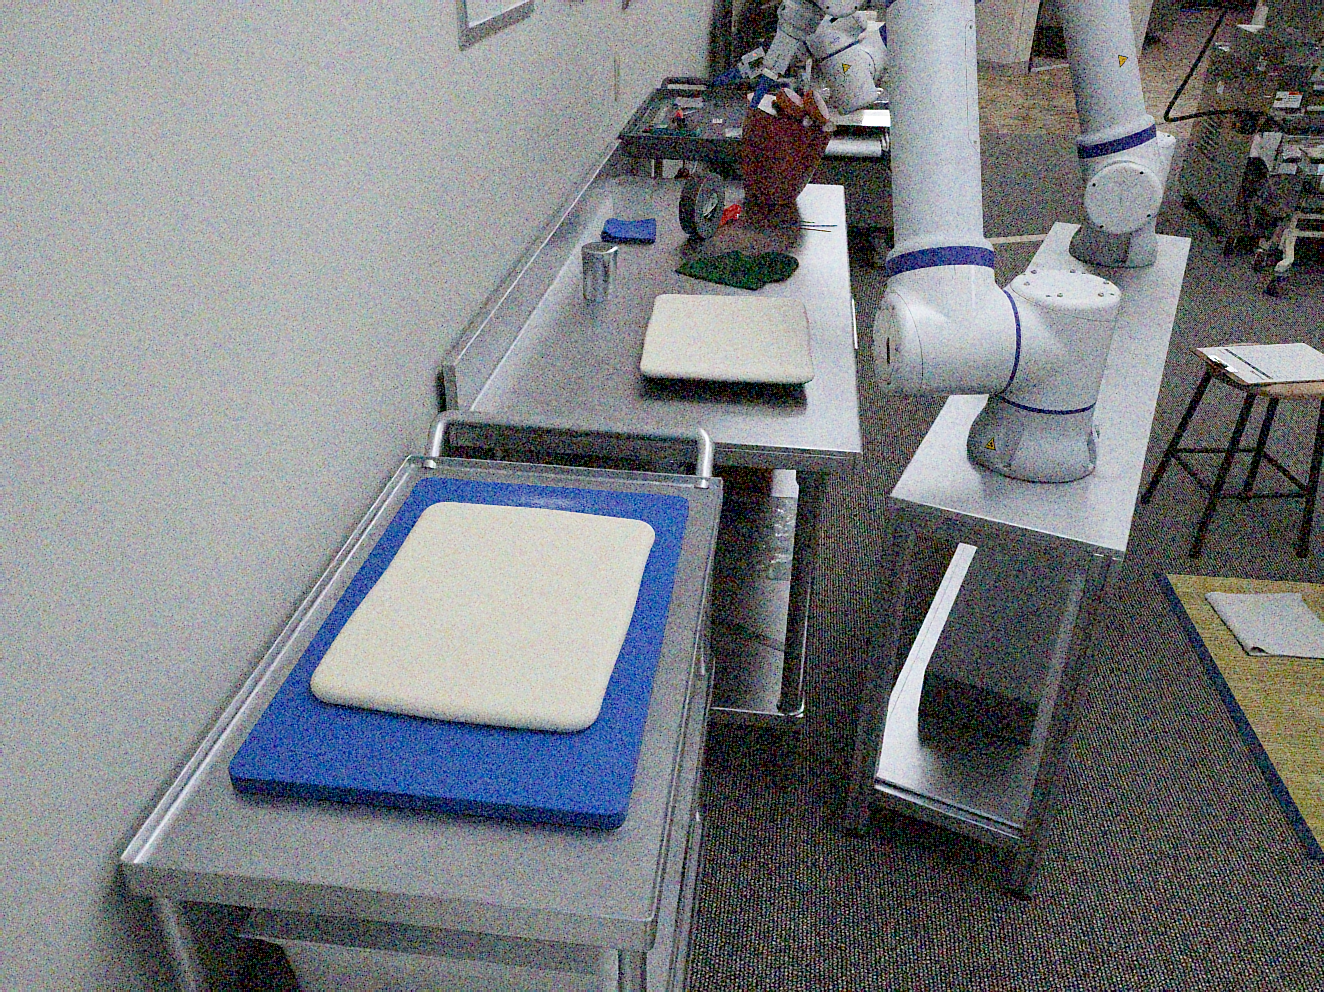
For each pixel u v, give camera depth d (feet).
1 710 2.538
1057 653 7.262
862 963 5.747
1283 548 9.348
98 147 2.730
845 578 8.851
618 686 3.571
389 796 3.167
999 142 23.192
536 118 7.135
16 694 2.582
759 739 7.196
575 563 4.087
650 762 3.361
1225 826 6.622
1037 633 6.908
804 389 5.960
